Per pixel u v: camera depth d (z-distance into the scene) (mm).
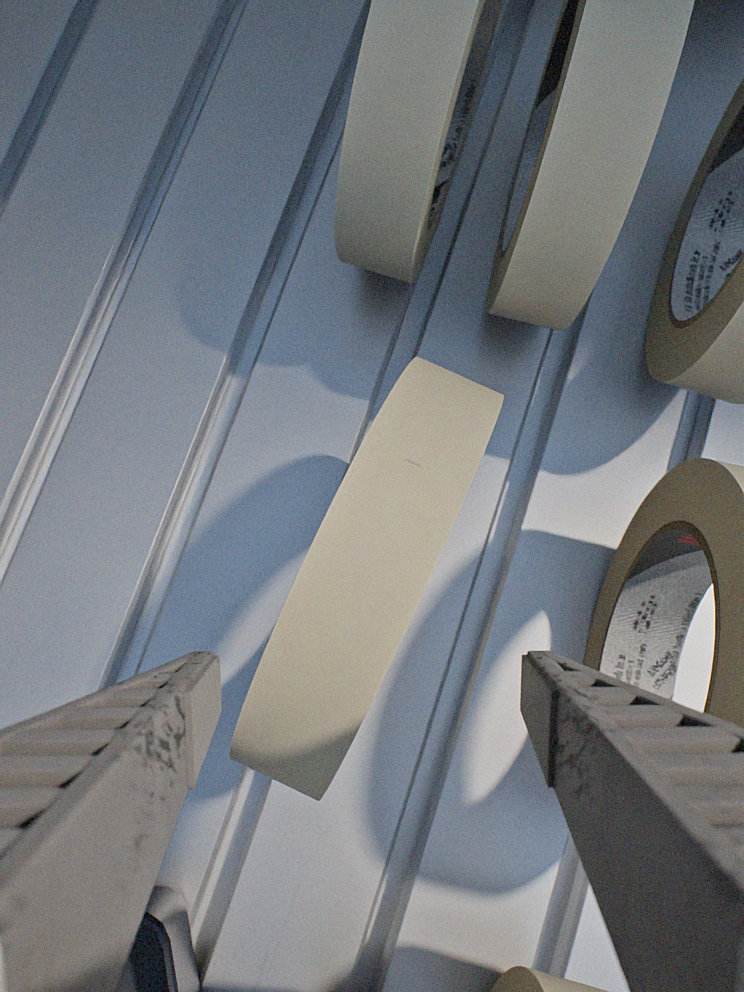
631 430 279
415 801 266
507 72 317
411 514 155
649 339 274
